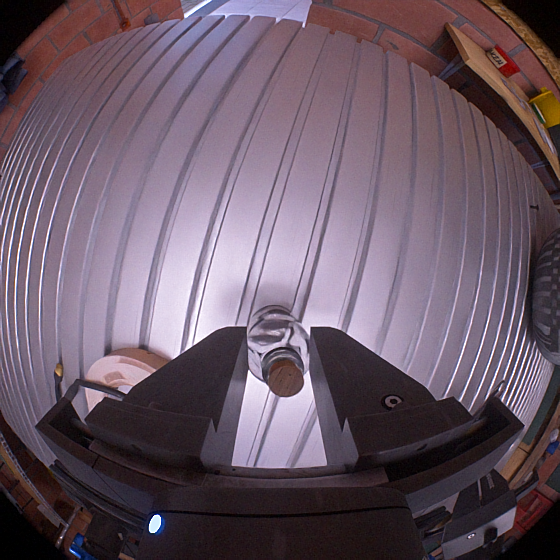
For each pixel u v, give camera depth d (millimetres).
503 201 219
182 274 185
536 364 251
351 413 58
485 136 215
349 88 205
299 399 198
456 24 135
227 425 63
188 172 193
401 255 211
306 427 212
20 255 163
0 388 142
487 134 216
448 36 199
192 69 175
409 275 204
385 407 58
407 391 65
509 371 234
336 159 206
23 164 148
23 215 156
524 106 160
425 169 203
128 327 181
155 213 180
